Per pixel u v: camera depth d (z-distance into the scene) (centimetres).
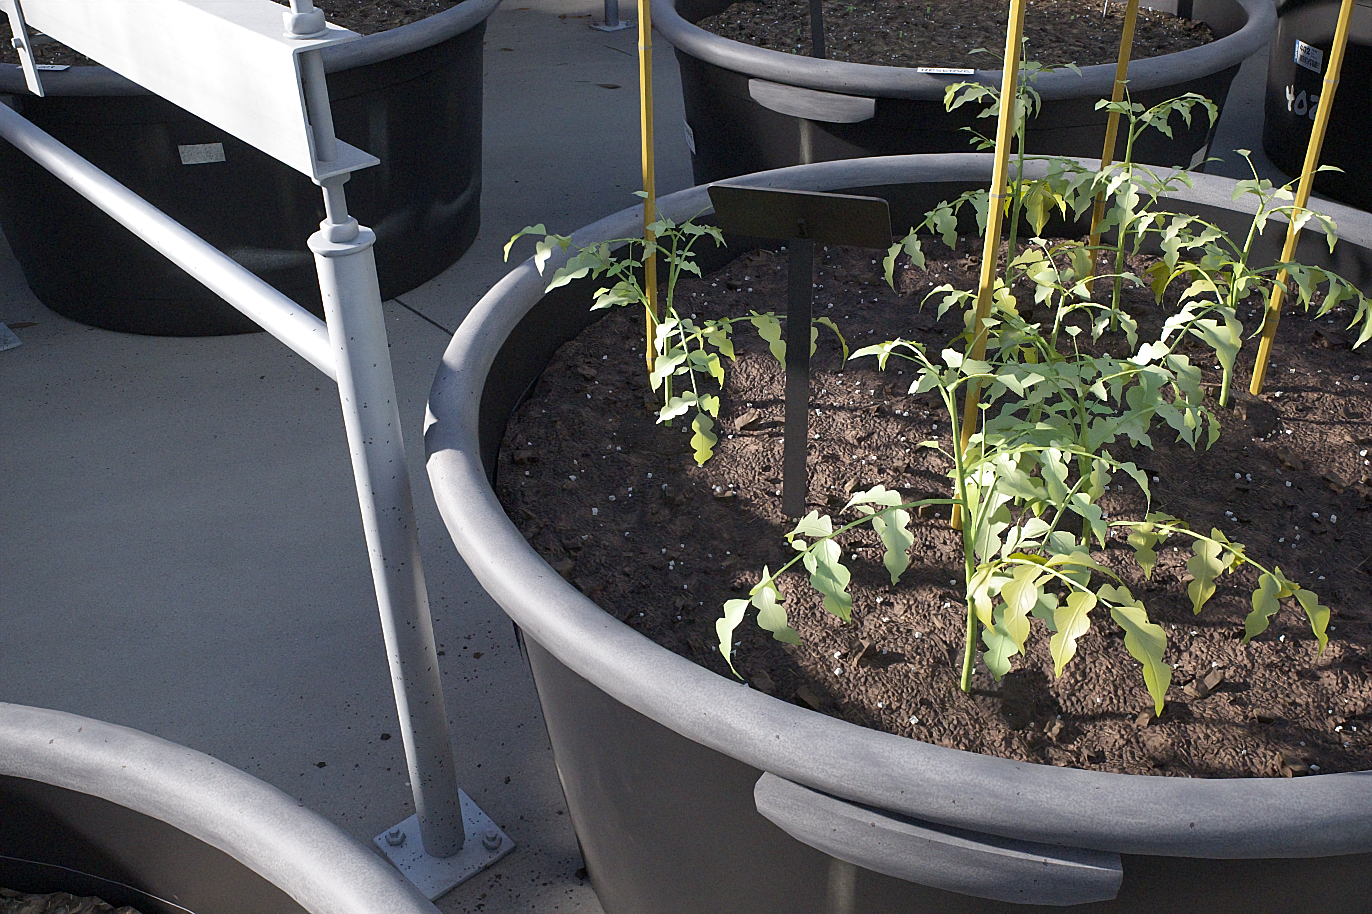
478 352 90.8
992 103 146.5
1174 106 95.2
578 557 80.3
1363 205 205.4
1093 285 111.9
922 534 82.0
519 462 90.7
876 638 74.1
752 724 59.4
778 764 58.9
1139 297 109.0
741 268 115.8
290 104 68.8
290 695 116.7
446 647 121.8
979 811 55.8
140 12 80.6
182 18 75.8
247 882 55.7
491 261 196.3
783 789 60.0
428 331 177.1
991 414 94.2
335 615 126.1
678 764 69.7
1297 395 95.6
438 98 177.5
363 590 129.3
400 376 166.5
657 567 79.4
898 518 62.8
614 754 75.3
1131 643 53.9
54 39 103.0
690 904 78.0
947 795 56.1
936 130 149.5
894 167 120.2
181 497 144.0
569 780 87.4
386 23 195.3
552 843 101.8
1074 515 83.9
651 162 88.6
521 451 91.3
